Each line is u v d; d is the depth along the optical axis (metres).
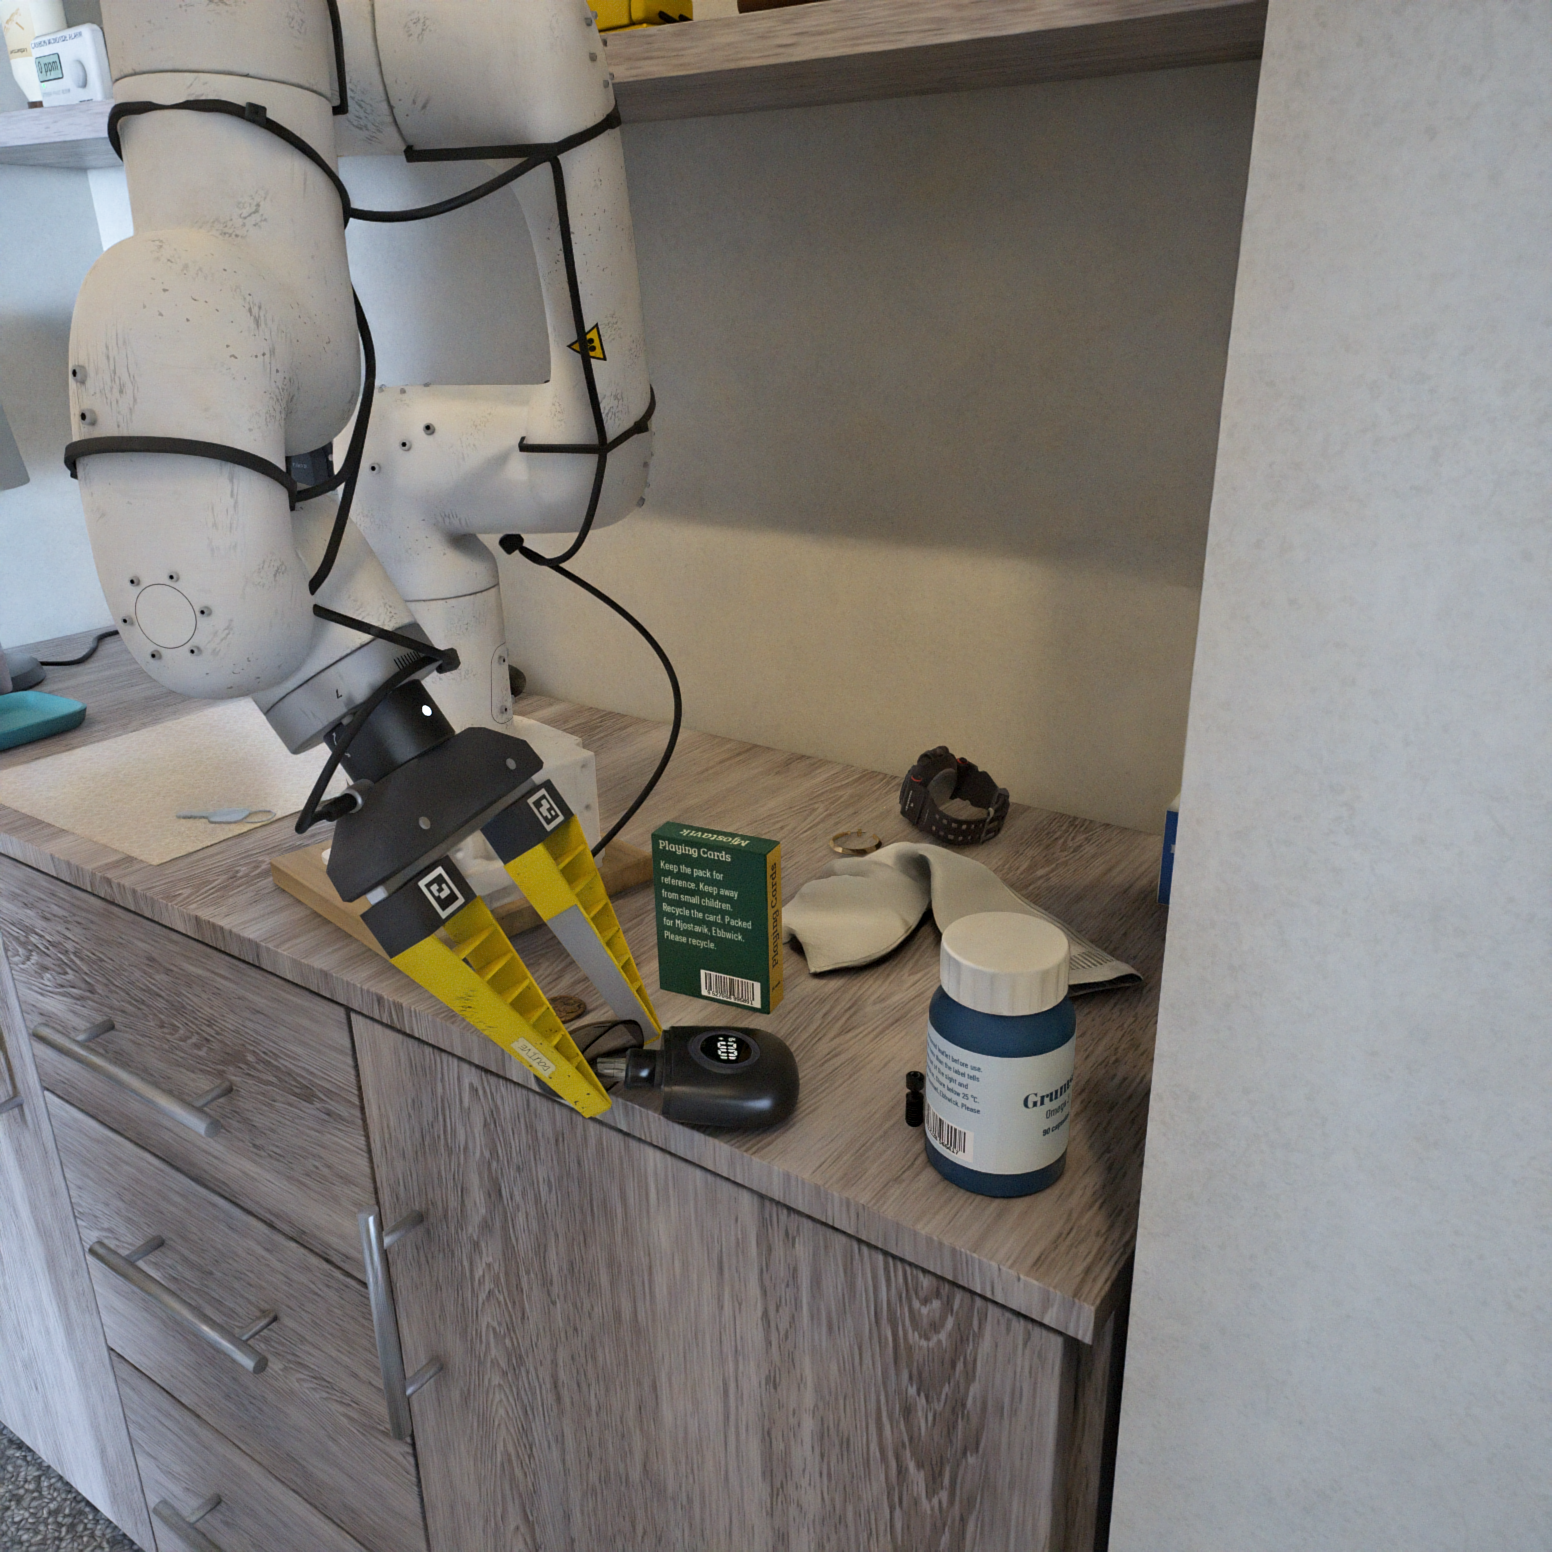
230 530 0.485
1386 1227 0.398
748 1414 0.631
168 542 0.485
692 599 1.068
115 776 1.011
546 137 0.576
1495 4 0.293
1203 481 0.803
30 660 1.261
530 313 1.073
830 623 0.996
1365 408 0.331
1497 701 0.335
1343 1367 0.422
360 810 0.543
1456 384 0.318
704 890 0.664
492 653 0.756
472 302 1.106
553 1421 0.738
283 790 0.977
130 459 0.479
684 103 0.844
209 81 0.487
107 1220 1.036
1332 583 0.349
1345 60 0.311
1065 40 0.633
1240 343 0.343
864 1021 0.667
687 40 0.711
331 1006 0.739
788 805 0.936
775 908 0.660
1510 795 0.340
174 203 0.497
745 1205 0.584
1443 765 0.347
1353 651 0.351
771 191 0.911
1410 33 0.303
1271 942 0.390
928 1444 0.563
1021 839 0.873
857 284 0.895
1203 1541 0.478
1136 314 0.795
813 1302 0.578
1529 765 0.335
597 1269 0.667
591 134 0.585
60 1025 0.969
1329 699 0.358
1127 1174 0.554
